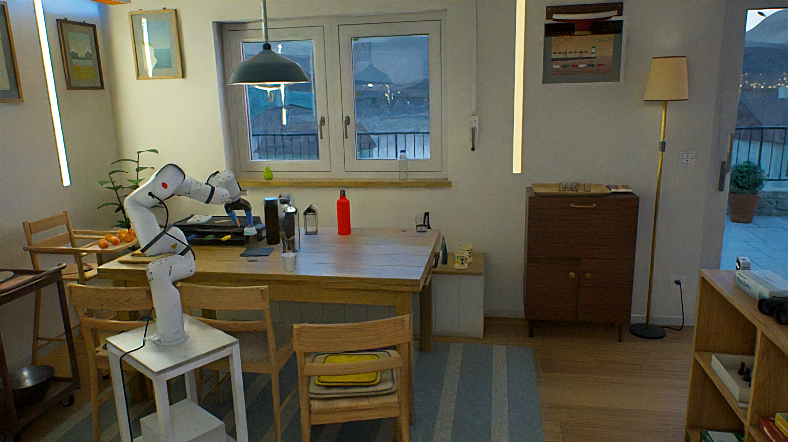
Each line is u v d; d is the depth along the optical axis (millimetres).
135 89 4014
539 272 3404
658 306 3677
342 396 2060
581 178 3584
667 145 3445
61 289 2770
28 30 3349
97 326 2394
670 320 3673
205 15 3797
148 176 4153
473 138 3580
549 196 3311
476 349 3407
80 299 2346
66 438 2628
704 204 3483
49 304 3538
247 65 2640
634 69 3383
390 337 1916
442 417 2711
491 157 3659
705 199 3492
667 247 3582
